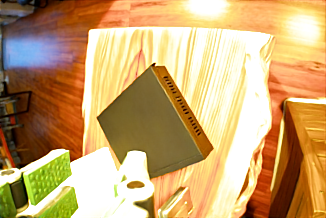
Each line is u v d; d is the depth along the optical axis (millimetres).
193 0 1034
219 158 307
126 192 67
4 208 59
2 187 61
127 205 61
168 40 320
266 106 256
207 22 1018
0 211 56
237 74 267
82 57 1729
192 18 1062
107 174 448
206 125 310
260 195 1011
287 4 766
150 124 318
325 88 741
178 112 286
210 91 296
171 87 309
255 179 293
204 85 300
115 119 367
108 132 388
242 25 916
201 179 334
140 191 68
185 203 336
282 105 877
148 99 310
